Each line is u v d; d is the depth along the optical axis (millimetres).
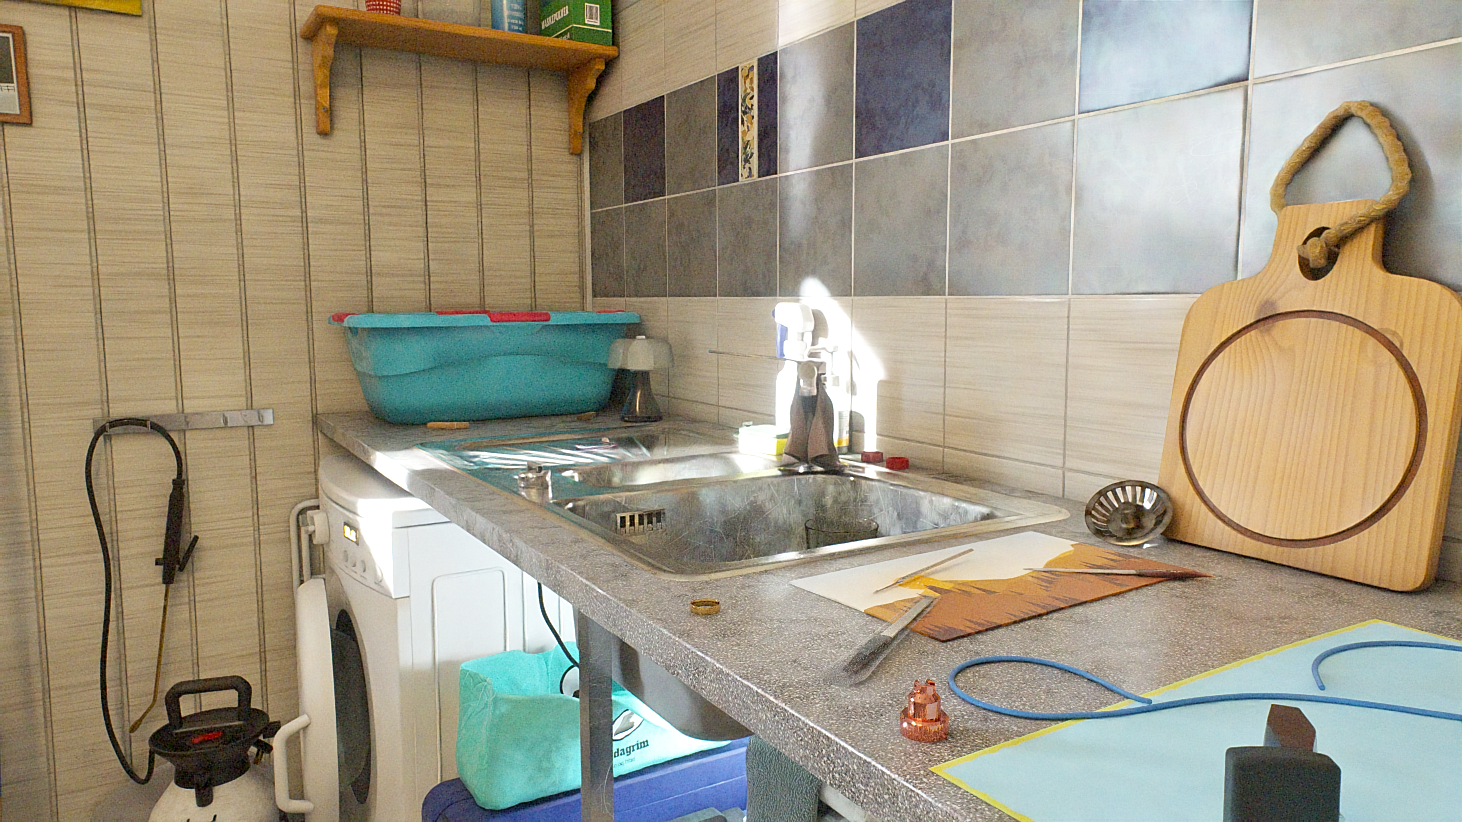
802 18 1539
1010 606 744
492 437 1647
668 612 740
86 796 1888
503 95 2171
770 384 1677
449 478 1294
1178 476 948
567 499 1144
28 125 1751
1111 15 1065
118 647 1892
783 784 1182
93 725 1882
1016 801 462
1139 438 1064
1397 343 805
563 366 1940
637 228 2081
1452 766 500
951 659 643
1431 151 817
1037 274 1169
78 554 1844
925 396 1348
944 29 1278
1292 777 381
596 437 1697
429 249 2118
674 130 1916
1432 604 759
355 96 2016
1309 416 852
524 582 1562
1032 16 1155
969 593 776
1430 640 678
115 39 1804
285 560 2026
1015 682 605
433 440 1640
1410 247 833
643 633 730
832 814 1145
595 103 2226
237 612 1990
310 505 2030
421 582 1481
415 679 1490
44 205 1772
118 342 1846
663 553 1210
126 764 1809
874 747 518
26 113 1738
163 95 1848
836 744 529
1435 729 541
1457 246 805
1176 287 1016
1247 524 886
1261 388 890
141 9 1820
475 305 2179
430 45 2003
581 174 2280
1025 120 1172
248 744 1572
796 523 1312
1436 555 772
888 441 1420
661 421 1875
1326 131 874
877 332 1427
